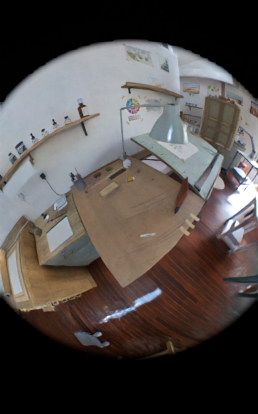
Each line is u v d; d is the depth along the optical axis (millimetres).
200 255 799
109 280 793
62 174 585
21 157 214
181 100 1612
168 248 331
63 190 667
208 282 550
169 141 219
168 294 608
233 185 1304
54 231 464
